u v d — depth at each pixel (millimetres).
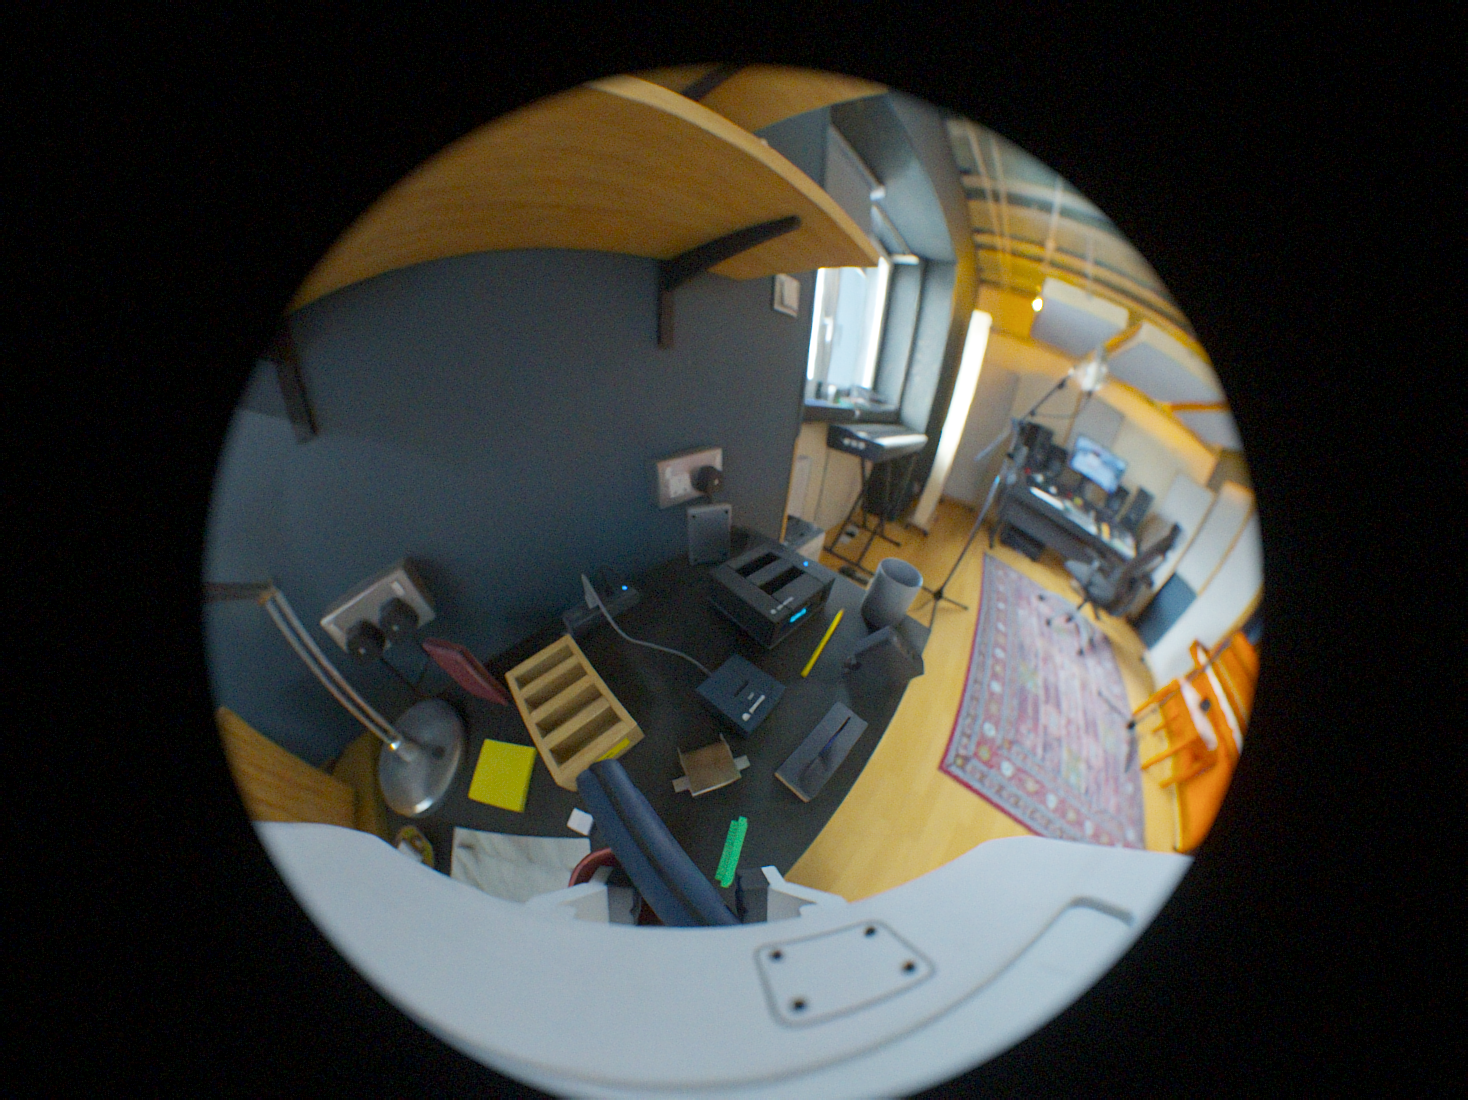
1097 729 787
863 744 290
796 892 56
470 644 347
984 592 1735
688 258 217
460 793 195
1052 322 794
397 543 207
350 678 183
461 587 304
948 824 682
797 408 643
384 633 185
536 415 277
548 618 451
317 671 96
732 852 198
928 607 1581
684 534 607
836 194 423
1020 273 896
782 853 205
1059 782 662
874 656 322
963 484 2900
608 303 244
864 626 434
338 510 129
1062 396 1565
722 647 394
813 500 1772
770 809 239
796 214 123
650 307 283
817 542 1176
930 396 1608
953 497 3053
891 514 2383
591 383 304
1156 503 1022
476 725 263
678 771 265
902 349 1505
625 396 351
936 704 1080
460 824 170
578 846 190
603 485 410
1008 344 1731
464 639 335
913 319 1301
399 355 112
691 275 234
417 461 190
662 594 469
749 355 452
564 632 392
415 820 149
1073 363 1233
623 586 441
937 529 2492
